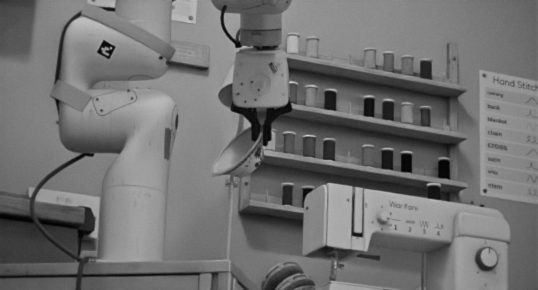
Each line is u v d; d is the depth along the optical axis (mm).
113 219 2155
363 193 2853
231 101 2889
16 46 3086
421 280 3156
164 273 1929
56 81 2261
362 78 3347
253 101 2733
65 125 2211
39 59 3097
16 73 3069
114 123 2200
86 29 2228
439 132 3340
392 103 3327
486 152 3445
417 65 3441
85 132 2207
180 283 1920
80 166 3066
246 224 3170
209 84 3228
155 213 2167
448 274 2882
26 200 2469
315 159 3204
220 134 3205
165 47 2231
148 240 2148
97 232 3040
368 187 3305
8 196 2477
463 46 3504
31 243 2467
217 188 3168
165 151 2203
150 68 2227
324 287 2741
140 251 2138
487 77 3504
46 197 2994
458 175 3401
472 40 3519
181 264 1925
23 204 2465
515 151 3476
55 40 3122
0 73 3056
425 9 3493
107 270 1946
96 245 3032
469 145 3435
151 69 2229
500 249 2895
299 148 3267
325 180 3270
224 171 2745
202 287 1909
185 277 1921
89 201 3026
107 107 2205
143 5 2227
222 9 2645
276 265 3088
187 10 3256
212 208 3151
